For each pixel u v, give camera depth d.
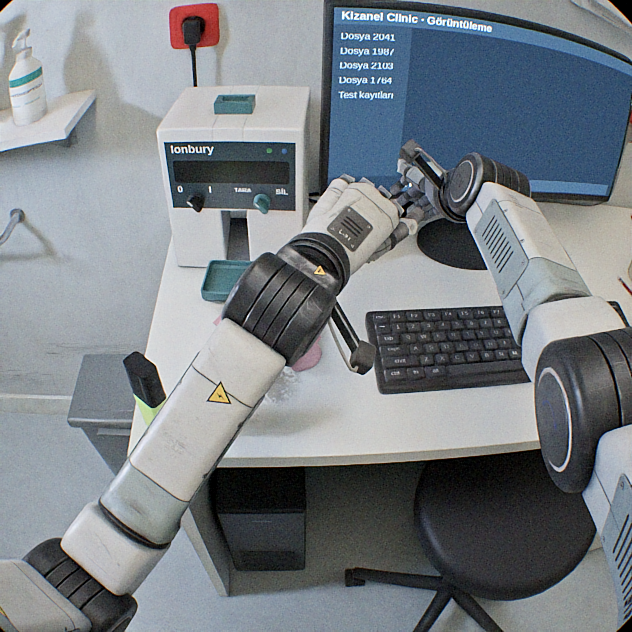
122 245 1.107
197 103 0.743
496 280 0.455
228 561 1.219
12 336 1.286
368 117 0.722
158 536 0.387
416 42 0.643
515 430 0.654
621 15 0.630
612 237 0.964
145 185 1.007
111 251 1.116
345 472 1.426
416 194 0.775
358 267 0.513
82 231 1.072
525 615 1.102
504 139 0.763
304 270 0.460
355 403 0.685
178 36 0.789
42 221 1.043
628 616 0.152
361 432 0.654
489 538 0.727
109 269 1.150
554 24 0.771
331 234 0.498
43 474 1.371
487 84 0.694
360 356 0.481
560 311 0.356
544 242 0.436
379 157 0.770
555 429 0.295
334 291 0.460
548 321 0.351
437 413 0.674
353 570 1.187
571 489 0.283
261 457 0.629
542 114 0.732
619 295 0.841
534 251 0.416
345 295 0.824
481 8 0.768
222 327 0.415
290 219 0.780
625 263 0.907
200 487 0.402
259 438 0.646
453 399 0.690
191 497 0.399
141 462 0.394
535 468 0.810
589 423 0.259
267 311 0.410
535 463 0.817
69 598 0.336
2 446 1.421
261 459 0.631
